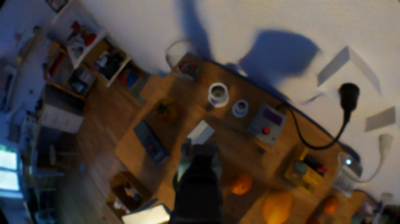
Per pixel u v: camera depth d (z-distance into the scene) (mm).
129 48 922
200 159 139
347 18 63
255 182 265
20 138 629
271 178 261
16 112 533
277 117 257
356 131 167
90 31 845
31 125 829
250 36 219
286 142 280
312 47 144
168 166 309
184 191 94
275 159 273
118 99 1454
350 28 68
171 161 312
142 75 1492
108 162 1227
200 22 264
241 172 279
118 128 1332
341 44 97
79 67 1477
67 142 1451
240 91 315
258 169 274
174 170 304
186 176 122
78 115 1359
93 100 1554
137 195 966
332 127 239
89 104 1552
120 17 455
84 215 1023
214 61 391
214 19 232
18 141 578
